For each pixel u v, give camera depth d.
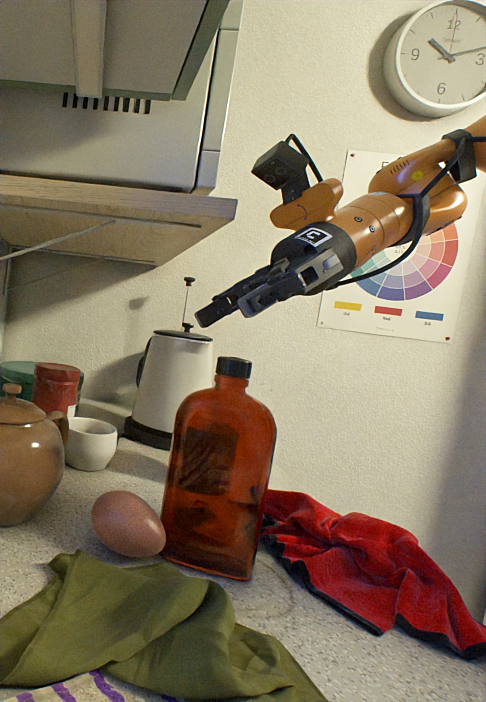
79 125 0.542
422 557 0.382
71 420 0.658
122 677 0.257
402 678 0.296
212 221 0.541
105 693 0.250
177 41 0.398
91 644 0.275
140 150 0.536
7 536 0.410
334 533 0.435
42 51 0.441
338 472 1.057
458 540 1.042
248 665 0.276
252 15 1.000
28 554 0.386
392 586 0.386
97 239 0.787
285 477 0.684
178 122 0.528
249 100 1.014
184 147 0.529
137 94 0.503
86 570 0.350
